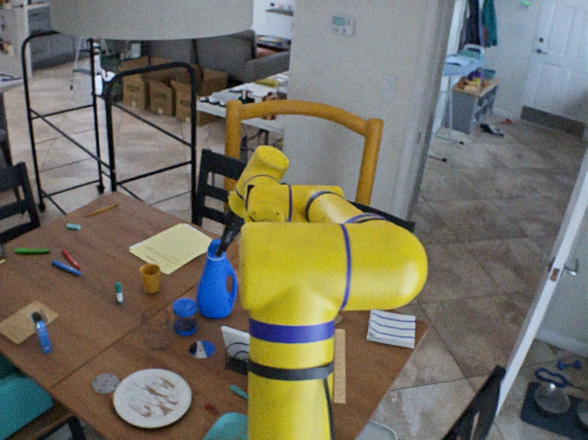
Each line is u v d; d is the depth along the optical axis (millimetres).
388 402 2407
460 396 2456
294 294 750
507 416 2348
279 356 755
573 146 5815
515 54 6110
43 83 6303
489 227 3946
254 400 784
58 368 1444
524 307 3103
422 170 3609
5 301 1666
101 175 3830
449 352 2728
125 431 1286
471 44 5388
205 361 1536
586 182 1590
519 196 4475
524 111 6324
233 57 5426
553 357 2718
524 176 4875
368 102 2885
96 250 1977
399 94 2769
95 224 2136
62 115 5337
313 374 759
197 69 5448
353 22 2729
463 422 1436
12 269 1821
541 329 2817
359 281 760
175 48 5722
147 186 4089
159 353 1546
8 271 1808
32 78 6483
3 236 2213
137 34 1051
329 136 3106
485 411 1281
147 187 4075
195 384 1454
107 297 1745
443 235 3789
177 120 5393
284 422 757
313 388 764
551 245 3780
